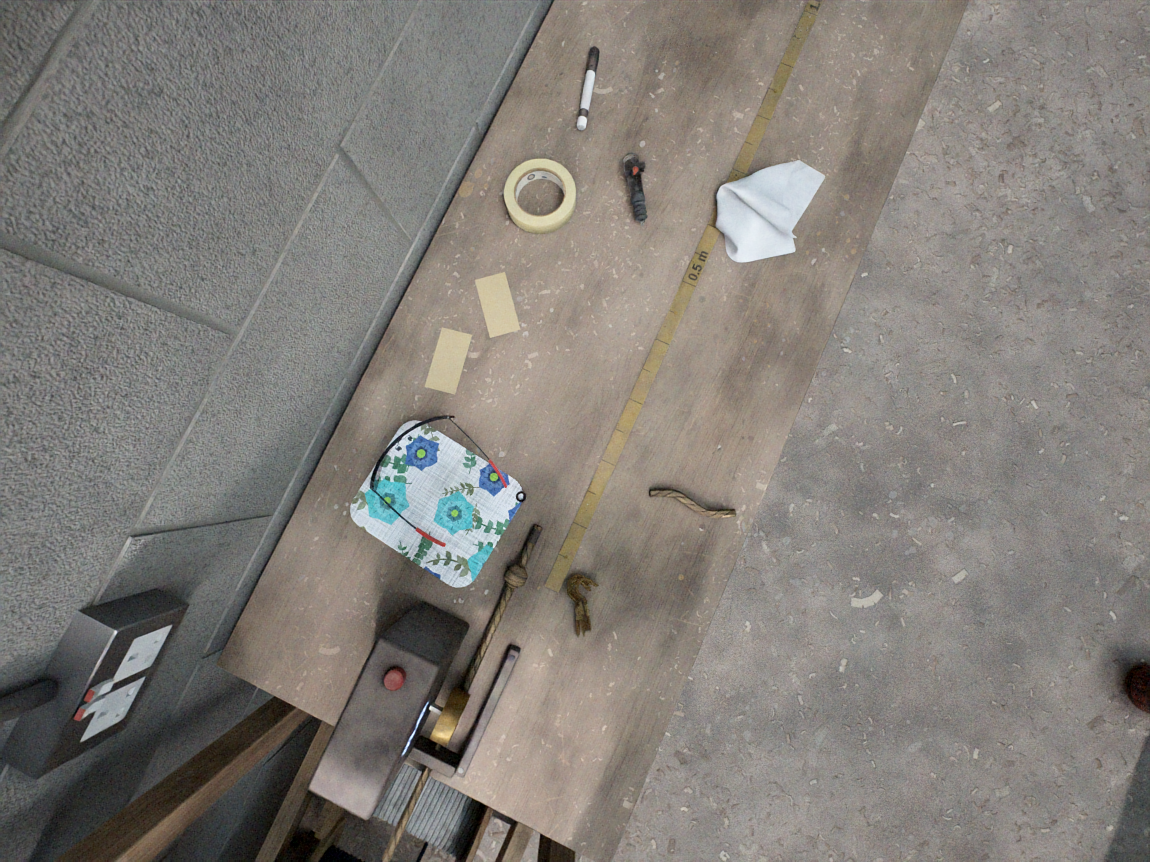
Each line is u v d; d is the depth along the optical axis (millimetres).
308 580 687
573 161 748
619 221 736
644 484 692
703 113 753
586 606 665
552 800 649
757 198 705
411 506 694
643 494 691
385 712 523
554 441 702
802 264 723
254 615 683
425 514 692
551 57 768
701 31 768
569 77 764
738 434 697
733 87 757
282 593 686
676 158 746
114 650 456
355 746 520
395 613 680
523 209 741
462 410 709
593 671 666
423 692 525
